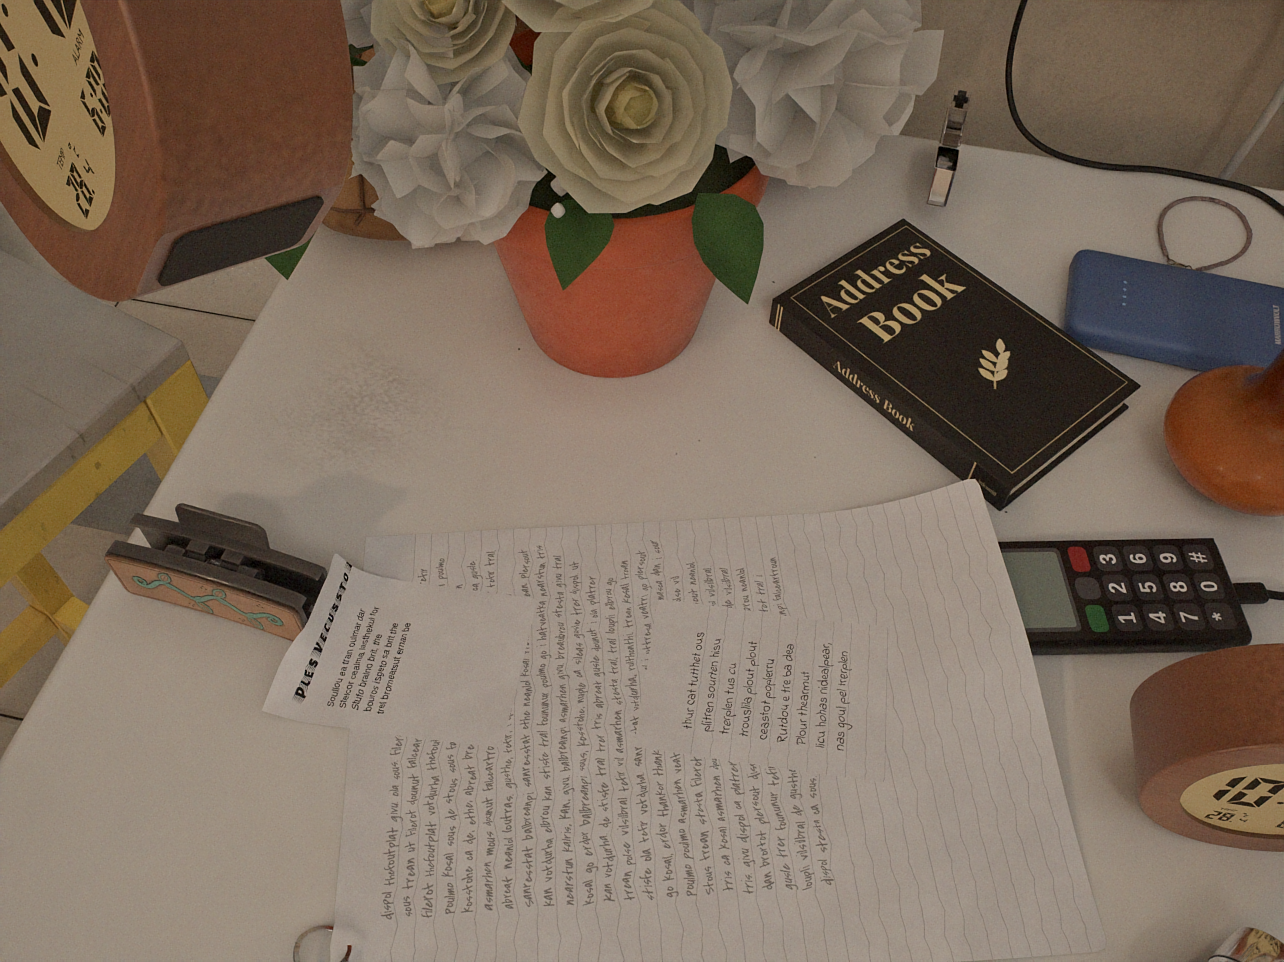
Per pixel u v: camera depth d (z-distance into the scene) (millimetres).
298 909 438
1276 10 707
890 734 480
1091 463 572
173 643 505
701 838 453
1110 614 504
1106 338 607
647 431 580
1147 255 663
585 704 487
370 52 589
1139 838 459
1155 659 507
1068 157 710
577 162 432
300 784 467
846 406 592
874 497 557
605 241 448
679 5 421
